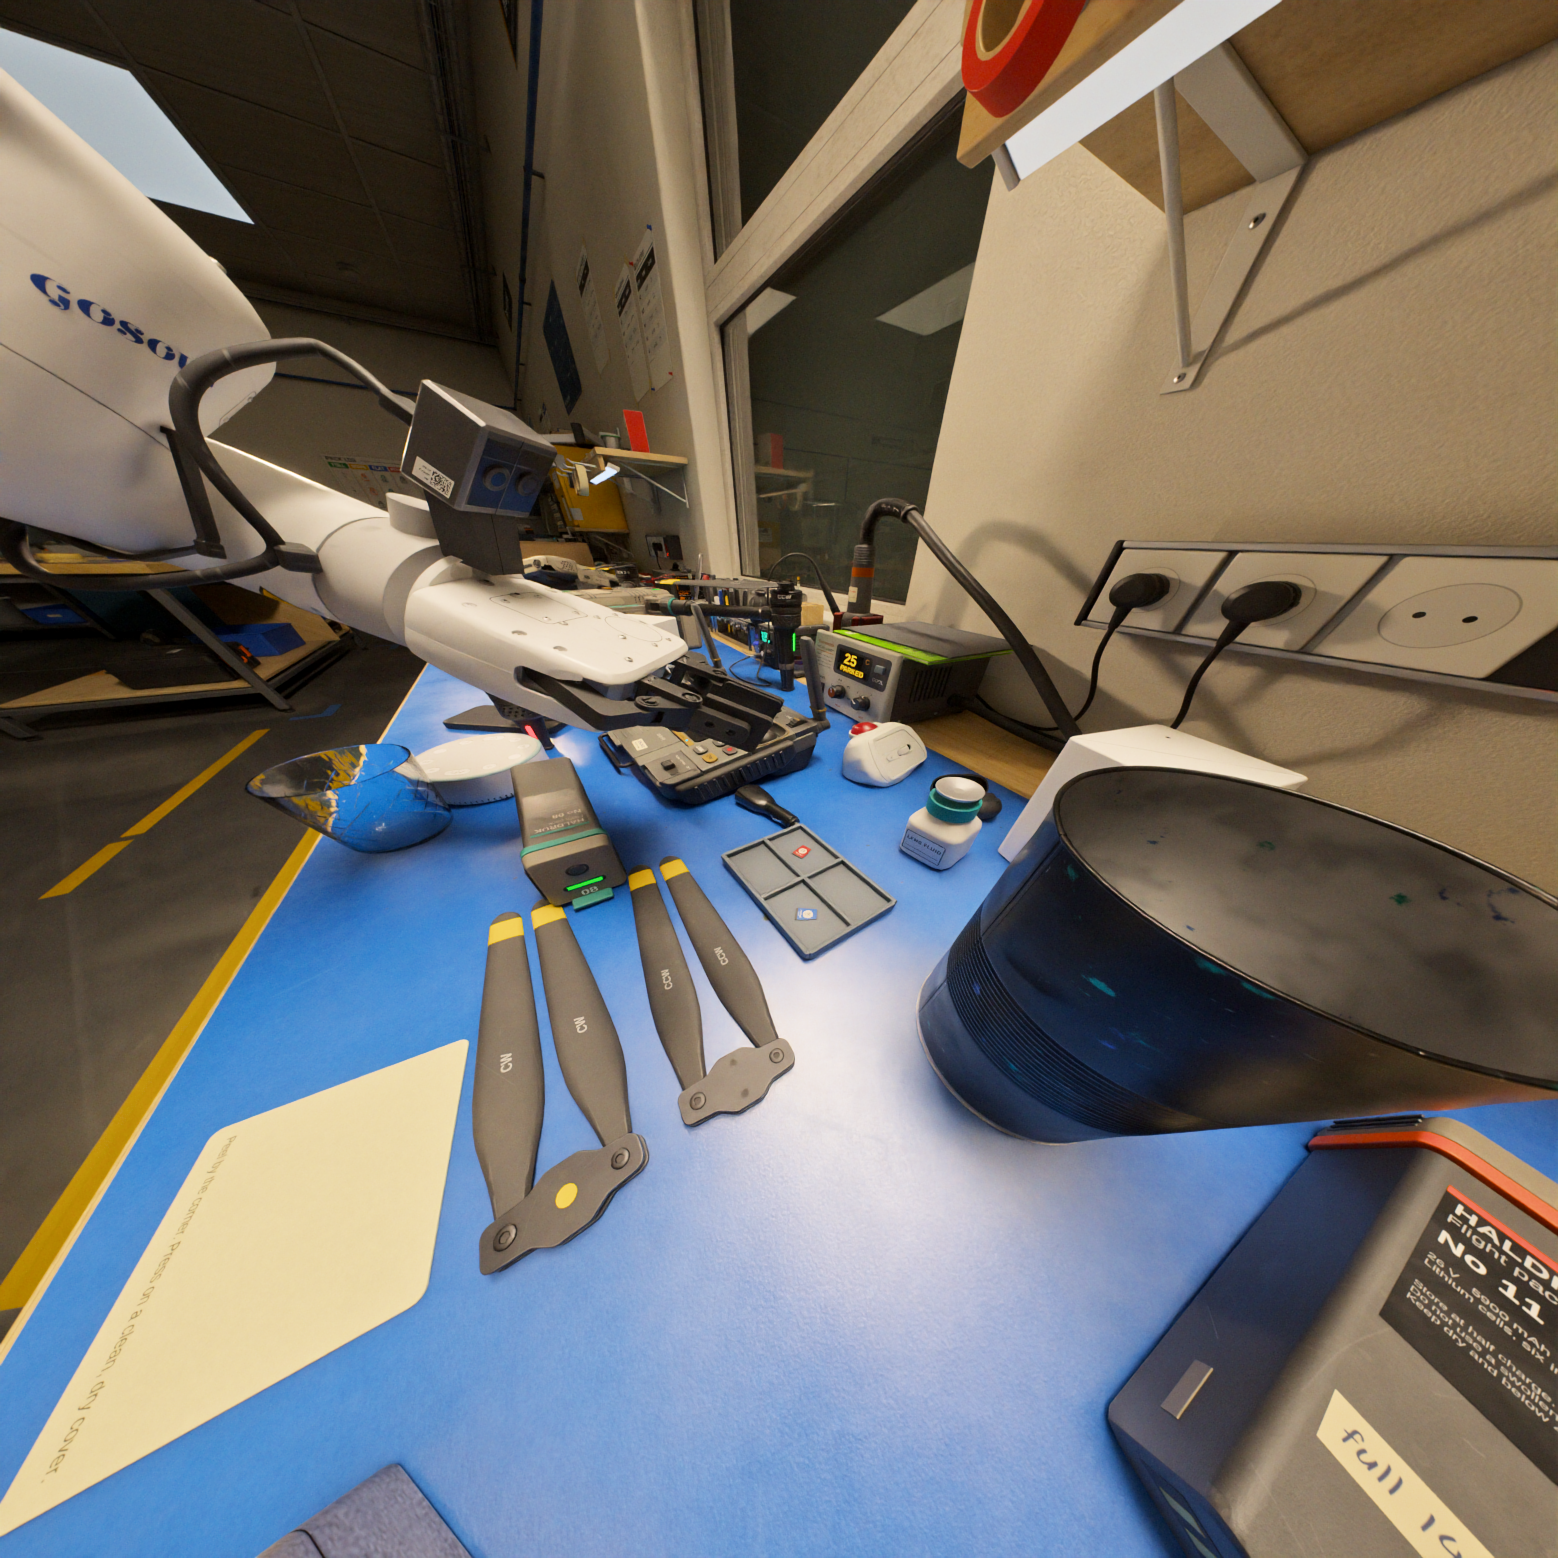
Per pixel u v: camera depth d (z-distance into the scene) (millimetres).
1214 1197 161
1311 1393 99
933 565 626
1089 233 360
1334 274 273
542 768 349
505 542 187
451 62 1490
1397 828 108
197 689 1914
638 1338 129
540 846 255
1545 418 236
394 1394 120
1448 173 234
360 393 3365
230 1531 103
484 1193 157
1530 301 229
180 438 130
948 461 545
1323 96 230
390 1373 123
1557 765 272
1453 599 256
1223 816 137
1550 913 86
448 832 344
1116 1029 96
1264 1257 136
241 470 165
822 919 269
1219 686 400
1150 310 347
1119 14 169
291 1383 121
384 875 300
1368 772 342
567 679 178
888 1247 148
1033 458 461
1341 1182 147
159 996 822
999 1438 116
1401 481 281
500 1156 161
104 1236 145
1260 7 166
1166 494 381
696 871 312
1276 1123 94
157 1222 148
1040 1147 173
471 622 169
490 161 1739
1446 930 100
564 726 537
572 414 2196
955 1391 123
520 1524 105
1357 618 289
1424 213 243
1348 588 287
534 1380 122
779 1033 211
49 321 111
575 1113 179
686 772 374
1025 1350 129
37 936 932
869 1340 130
